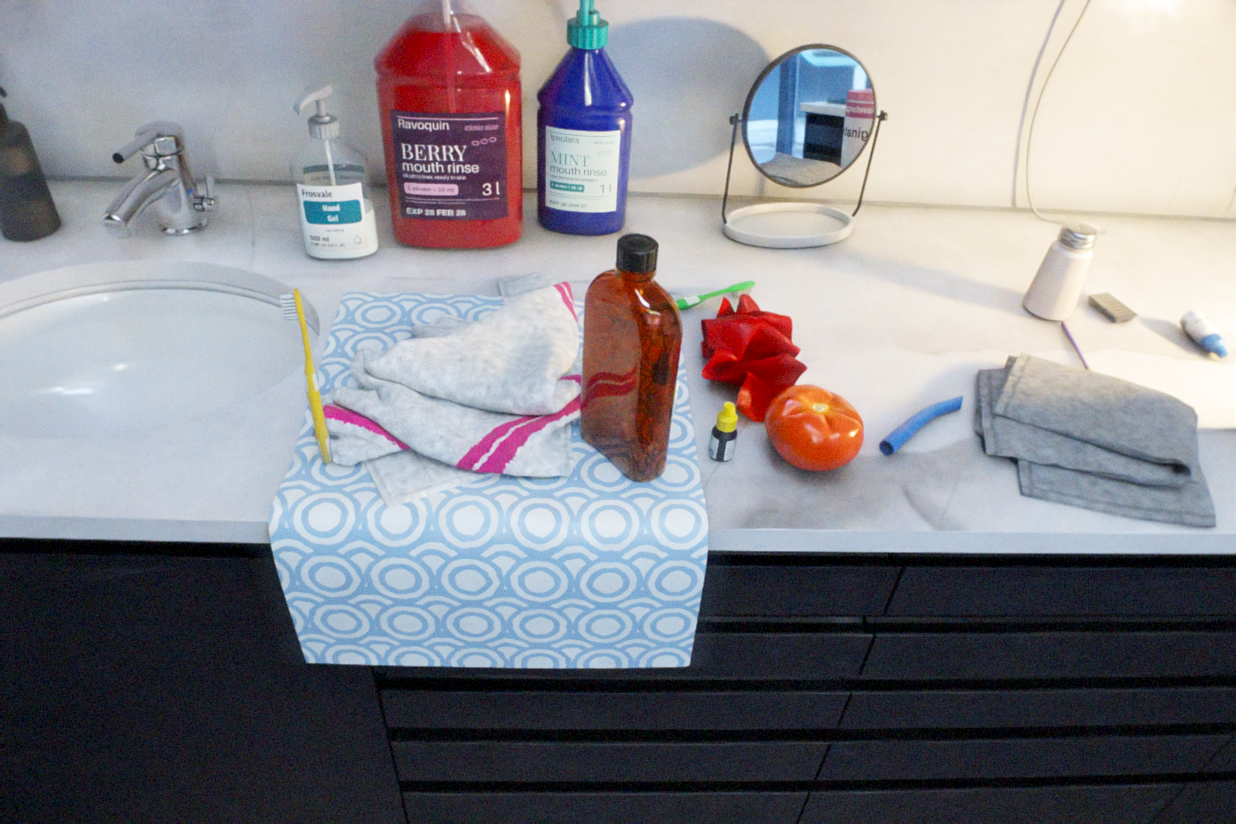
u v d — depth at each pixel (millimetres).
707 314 971
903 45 1071
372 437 753
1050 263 966
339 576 723
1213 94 1116
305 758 982
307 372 690
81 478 728
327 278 989
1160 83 1106
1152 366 939
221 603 800
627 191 1082
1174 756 1042
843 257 1087
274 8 1023
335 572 721
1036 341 964
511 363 819
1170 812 1142
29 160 981
